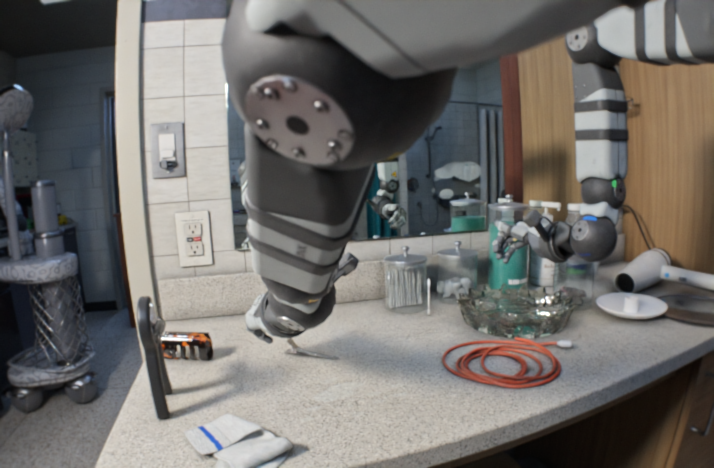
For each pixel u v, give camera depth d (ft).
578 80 1.644
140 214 2.512
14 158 8.953
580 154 1.725
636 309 2.266
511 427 1.365
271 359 2.031
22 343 7.208
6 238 7.270
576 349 1.898
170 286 2.605
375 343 2.203
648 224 3.461
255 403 1.593
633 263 2.733
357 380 1.784
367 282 2.994
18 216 5.677
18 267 5.158
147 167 2.520
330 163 0.460
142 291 2.578
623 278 2.701
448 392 1.625
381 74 0.364
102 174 11.109
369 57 0.340
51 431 5.190
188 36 2.466
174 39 2.443
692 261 2.986
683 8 1.058
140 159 2.467
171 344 1.974
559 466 3.117
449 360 1.932
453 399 1.565
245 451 1.195
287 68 0.362
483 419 1.399
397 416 1.472
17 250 5.274
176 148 2.544
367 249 3.030
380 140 0.428
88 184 11.055
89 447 4.947
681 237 3.092
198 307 2.676
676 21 1.100
